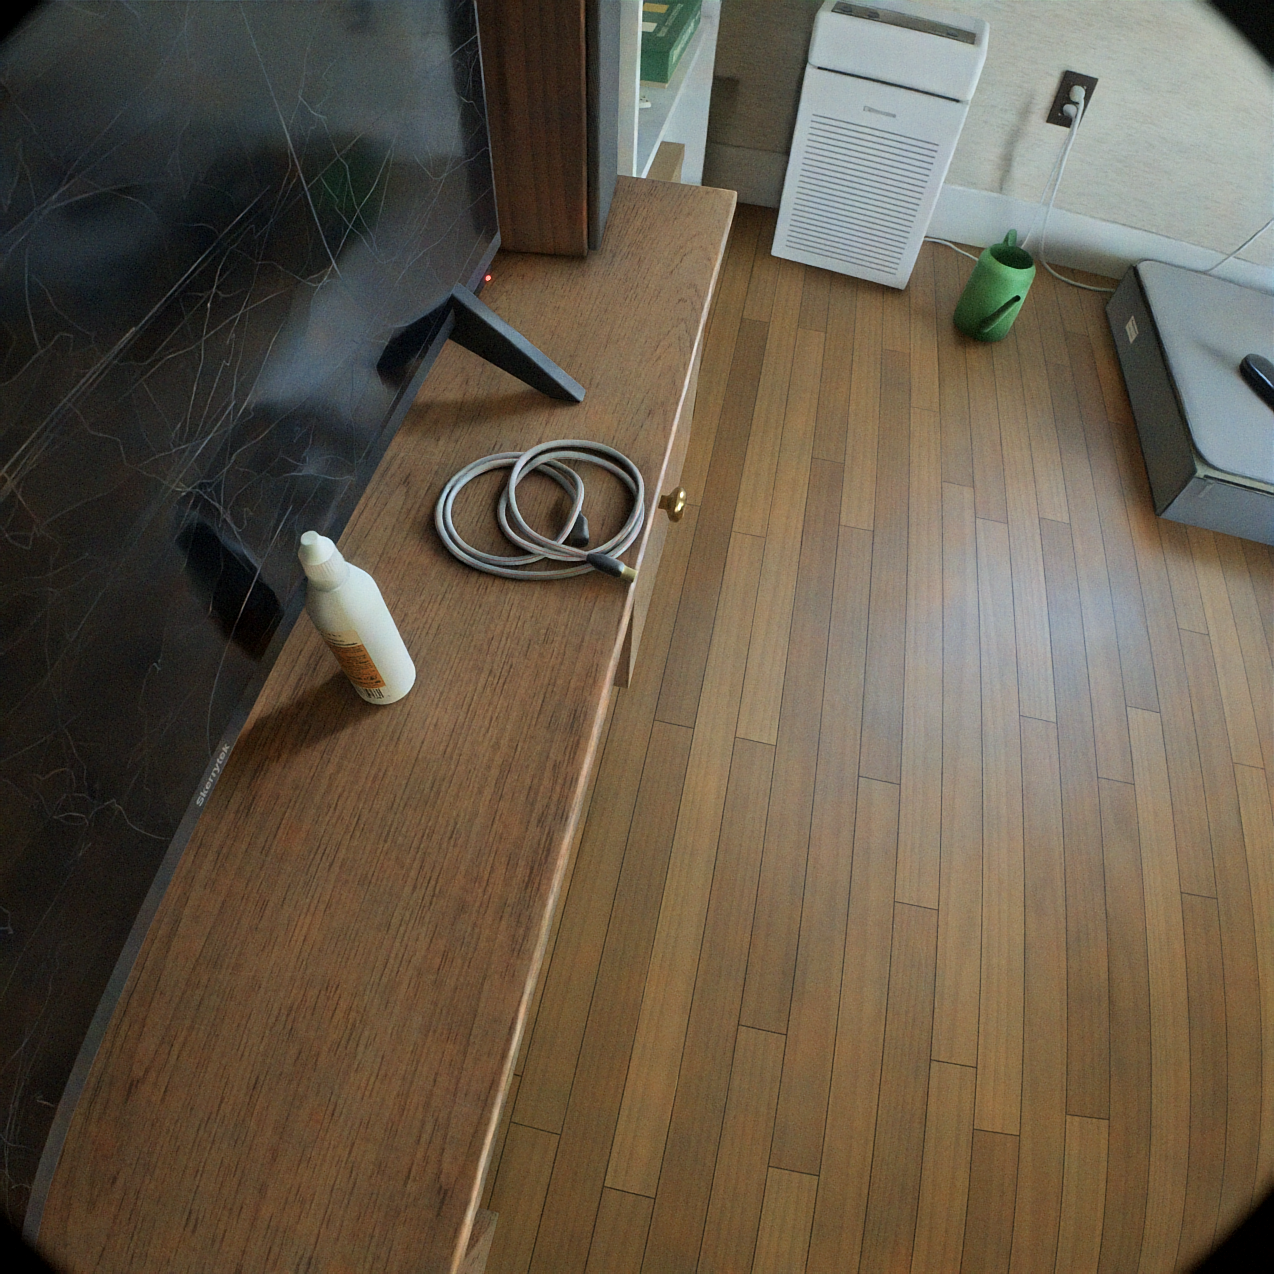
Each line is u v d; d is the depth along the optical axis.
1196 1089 0.784
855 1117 0.781
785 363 1.408
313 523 0.414
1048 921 0.892
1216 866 0.927
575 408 0.596
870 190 1.376
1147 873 0.923
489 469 0.558
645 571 0.767
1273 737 1.027
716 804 0.964
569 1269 0.701
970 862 0.931
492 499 0.546
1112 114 1.340
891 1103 0.788
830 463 1.277
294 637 0.482
